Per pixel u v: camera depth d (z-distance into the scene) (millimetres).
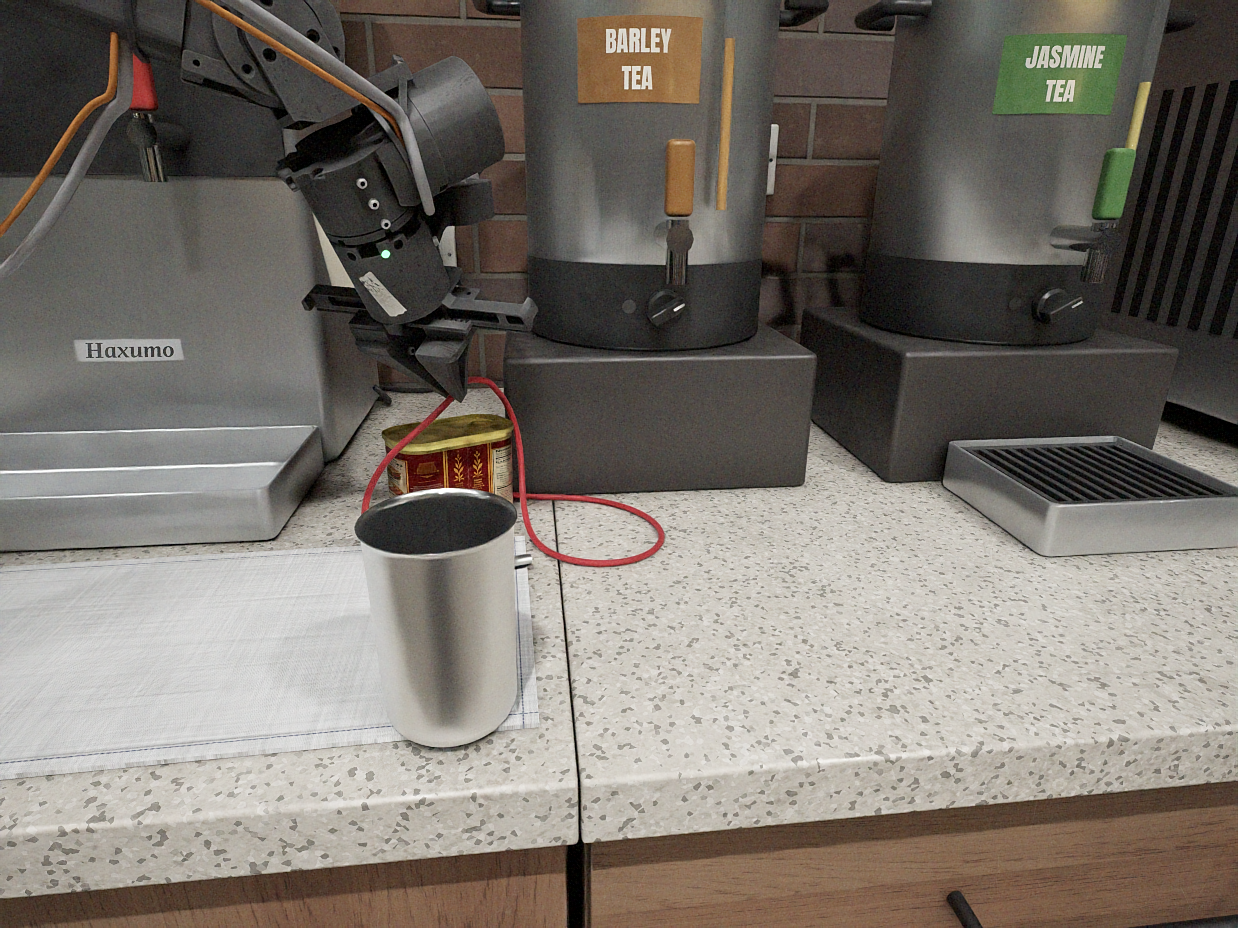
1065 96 628
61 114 609
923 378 684
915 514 652
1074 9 607
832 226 1043
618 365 643
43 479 685
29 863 331
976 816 425
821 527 625
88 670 426
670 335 654
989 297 692
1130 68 631
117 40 344
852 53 968
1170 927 422
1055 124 636
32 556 560
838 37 959
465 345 492
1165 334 892
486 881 395
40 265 649
